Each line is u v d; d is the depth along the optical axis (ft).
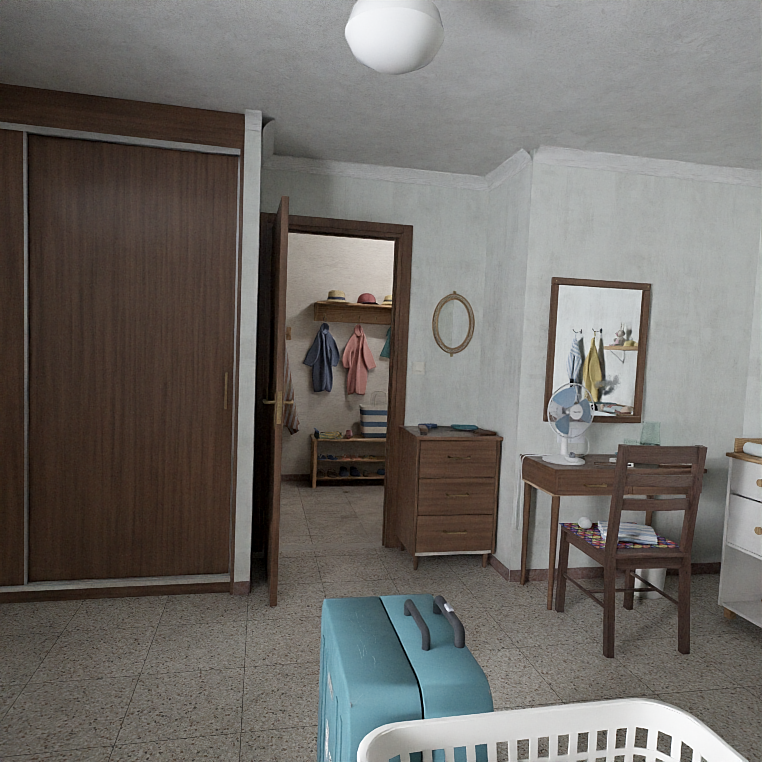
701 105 8.408
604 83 7.836
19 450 9.093
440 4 6.197
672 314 11.234
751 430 11.562
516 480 10.833
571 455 9.956
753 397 11.536
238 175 9.558
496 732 3.000
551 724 3.070
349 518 14.537
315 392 18.158
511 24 6.519
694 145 9.975
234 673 7.577
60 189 9.047
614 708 3.157
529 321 10.644
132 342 9.426
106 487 9.514
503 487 11.303
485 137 9.956
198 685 7.287
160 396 9.577
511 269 11.206
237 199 9.584
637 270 11.011
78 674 7.432
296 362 17.967
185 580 9.735
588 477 9.665
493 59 7.306
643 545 8.809
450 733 2.946
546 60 7.282
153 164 9.289
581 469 9.586
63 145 9.010
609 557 8.368
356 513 14.995
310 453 18.272
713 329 11.444
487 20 6.459
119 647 8.105
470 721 2.973
